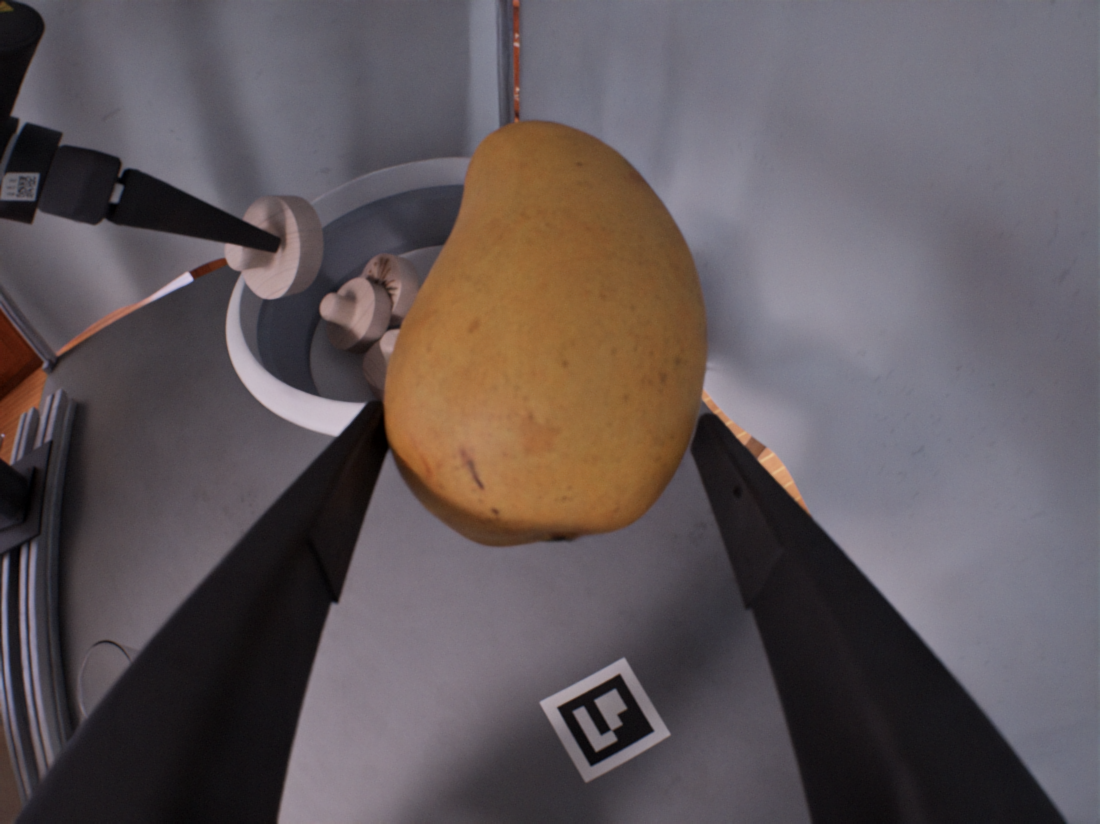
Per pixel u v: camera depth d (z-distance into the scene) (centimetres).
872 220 23.6
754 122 29.4
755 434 44.3
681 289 9.0
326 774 26.4
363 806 25.2
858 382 31.0
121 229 46.3
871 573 32.2
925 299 23.0
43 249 39.2
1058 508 15.4
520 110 63.3
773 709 30.1
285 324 43.5
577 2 39.9
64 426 40.7
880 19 15.1
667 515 40.0
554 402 7.7
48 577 29.5
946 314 21.7
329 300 43.3
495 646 33.5
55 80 23.9
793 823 24.1
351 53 47.0
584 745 29.2
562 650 33.4
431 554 37.5
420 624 34.1
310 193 61.3
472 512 8.2
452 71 56.1
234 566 5.4
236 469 41.0
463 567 37.0
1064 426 14.5
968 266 19.1
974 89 13.2
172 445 42.1
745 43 25.2
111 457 40.6
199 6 31.0
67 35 21.0
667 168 39.2
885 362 27.9
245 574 5.3
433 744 28.8
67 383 46.8
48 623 26.6
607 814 25.9
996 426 19.6
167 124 40.4
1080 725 10.9
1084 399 13.0
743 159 32.4
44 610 27.0
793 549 6.6
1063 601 15.6
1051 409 15.4
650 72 37.6
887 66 16.7
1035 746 15.4
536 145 9.7
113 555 34.1
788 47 22.8
